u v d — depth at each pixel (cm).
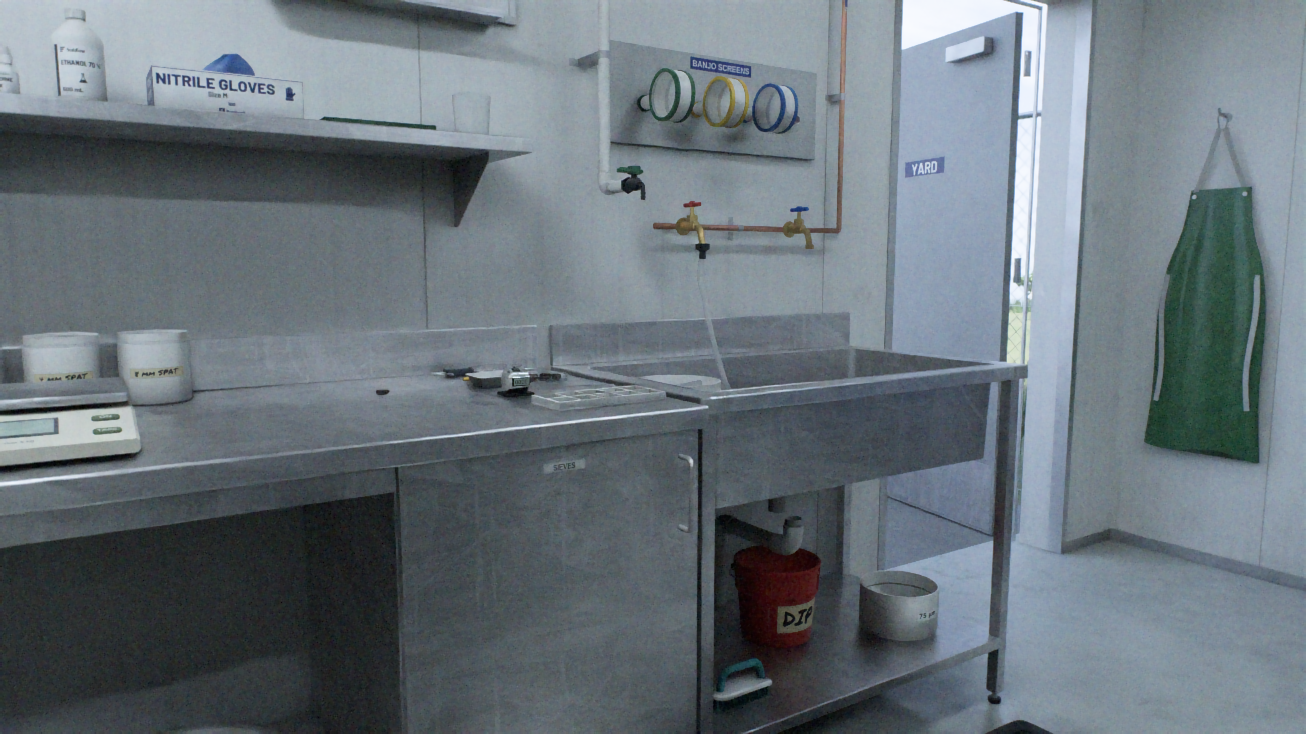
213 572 177.6
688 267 234.2
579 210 214.7
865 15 260.1
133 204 163.7
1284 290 306.3
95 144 159.6
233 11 169.5
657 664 157.3
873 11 261.7
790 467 184.7
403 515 128.8
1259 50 307.8
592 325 217.9
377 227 188.6
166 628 173.9
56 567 162.8
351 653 158.1
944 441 211.5
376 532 139.1
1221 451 321.6
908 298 406.4
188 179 168.2
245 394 166.8
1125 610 289.3
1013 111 345.9
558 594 144.6
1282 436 309.7
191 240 169.5
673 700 160.1
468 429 132.0
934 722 218.6
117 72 160.3
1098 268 340.3
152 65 147.7
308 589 186.2
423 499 130.3
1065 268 335.6
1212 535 331.1
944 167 380.9
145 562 170.7
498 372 183.3
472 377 176.8
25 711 162.4
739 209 241.6
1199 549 335.4
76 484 103.6
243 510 117.5
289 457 116.4
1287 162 303.0
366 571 145.7
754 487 179.9
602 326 219.4
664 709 159.2
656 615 156.1
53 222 157.3
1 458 104.4
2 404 111.4
